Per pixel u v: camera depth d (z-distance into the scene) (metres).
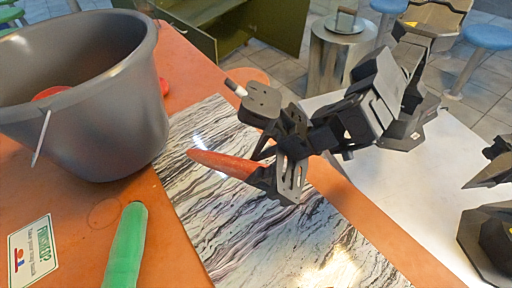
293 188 0.316
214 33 2.385
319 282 0.383
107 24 0.533
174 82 0.768
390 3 1.902
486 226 0.544
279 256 0.412
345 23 1.454
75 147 0.401
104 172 0.474
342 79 1.507
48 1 3.761
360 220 0.449
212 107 0.673
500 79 1.946
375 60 0.280
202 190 0.502
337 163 0.728
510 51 2.209
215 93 0.720
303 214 0.459
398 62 0.312
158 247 0.433
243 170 0.399
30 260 0.427
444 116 0.823
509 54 2.177
